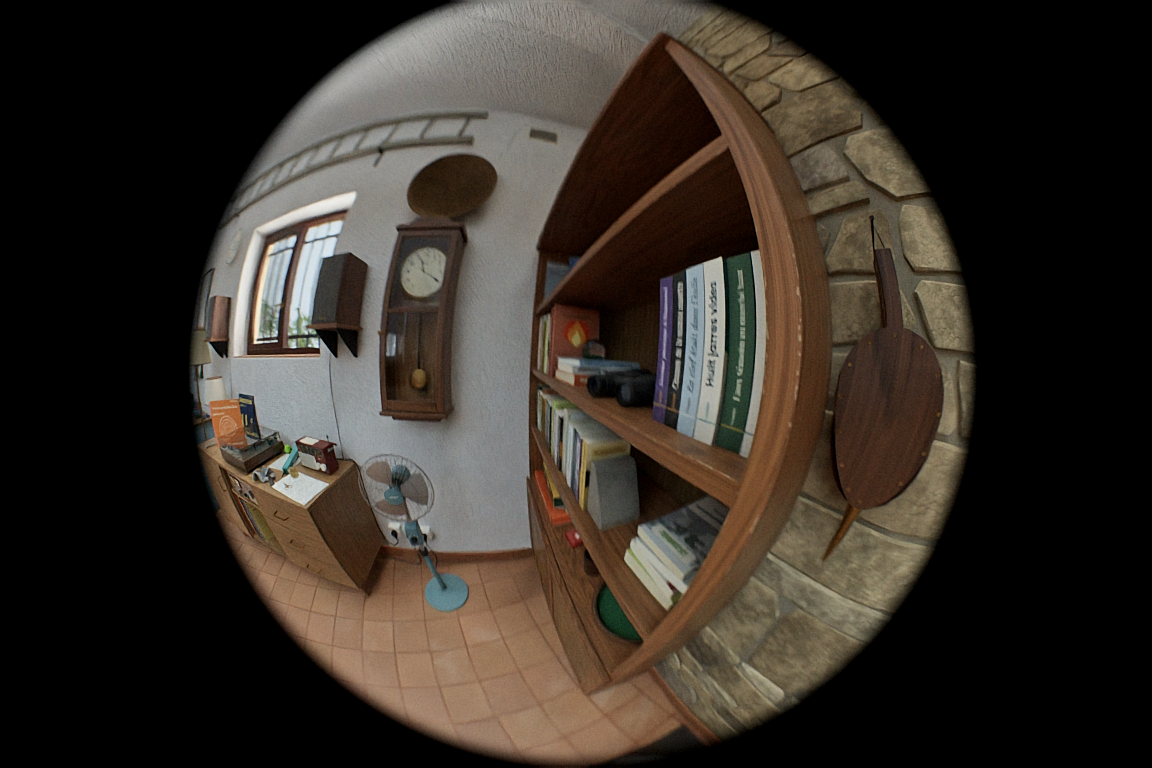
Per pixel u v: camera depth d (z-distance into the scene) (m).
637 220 0.220
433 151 0.596
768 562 0.205
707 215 0.178
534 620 0.609
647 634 0.131
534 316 0.940
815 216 0.156
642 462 0.616
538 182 0.879
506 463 0.998
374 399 0.708
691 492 0.421
